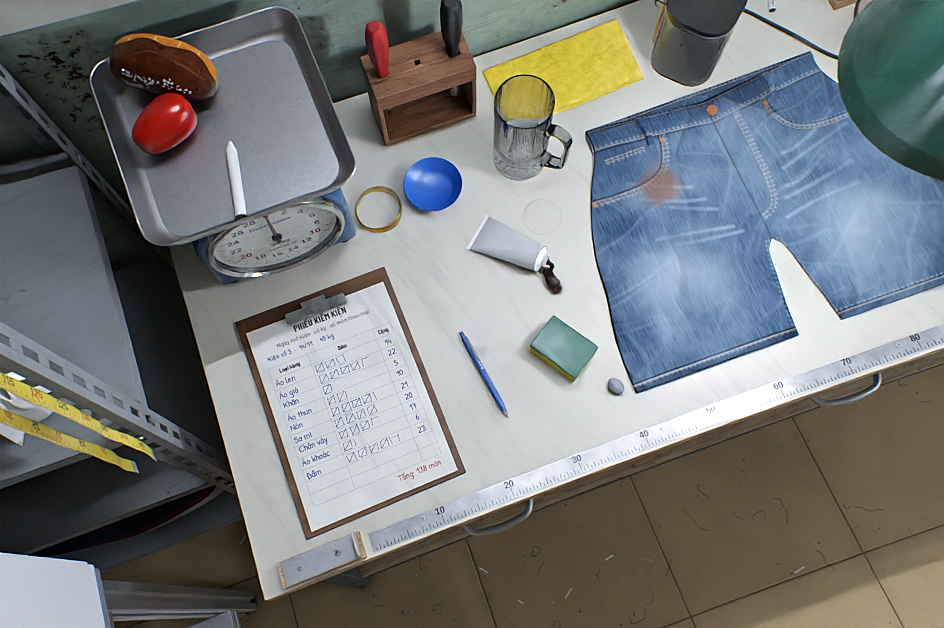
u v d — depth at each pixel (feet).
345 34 4.052
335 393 3.963
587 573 6.231
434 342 4.049
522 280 4.142
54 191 3.953
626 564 6.248
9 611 2.874
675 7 4.107
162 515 5.369
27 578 3.049
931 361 6.137
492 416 3.932
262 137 3.507
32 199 3.941
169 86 3.400
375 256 4.192
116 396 3.357
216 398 3.979
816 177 4.272
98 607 3.510
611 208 4.241
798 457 6.476
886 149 2.677
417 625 6.138
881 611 6.143
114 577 6.280
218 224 3.388
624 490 6.412
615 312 4.074
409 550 5.772
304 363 4.011
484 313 4.091
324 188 3.430
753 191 4.255
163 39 3.412
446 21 3.797
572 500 6.393
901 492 6.392
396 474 3.841
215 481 4.763
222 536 6.352
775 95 4.398
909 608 6.149
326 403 3.949
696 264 4.139
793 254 4.155
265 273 4.051
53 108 3.863
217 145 3.497
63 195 3.947
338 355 4.021
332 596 6.208
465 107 4.402
